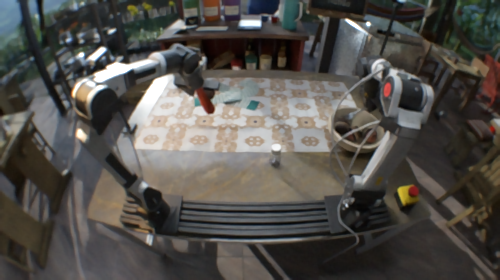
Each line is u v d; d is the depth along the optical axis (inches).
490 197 34.32
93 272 28.49
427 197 57.26
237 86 42.06
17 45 100.15
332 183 27.58
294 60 60.76
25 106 63.27
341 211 21.76
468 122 59.89
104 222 18.40
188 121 33.39
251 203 23.20
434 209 53.85
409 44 64.38
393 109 13.24
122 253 35.64
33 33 34.00
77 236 33.50
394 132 13.41
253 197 25.03
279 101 39.58
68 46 53.58
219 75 44.84
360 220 20.36
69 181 44.59
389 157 14.74
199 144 29.92
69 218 36.03
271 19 54.79
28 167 25.74
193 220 20.72
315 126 35.43
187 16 51.89
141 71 12.60
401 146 13.82
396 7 29.33
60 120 63.24
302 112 37.86
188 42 58.40
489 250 38.98
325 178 28.10
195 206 21.90
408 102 13.09
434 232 47.88
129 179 13.75
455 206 54.31
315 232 21.32
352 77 50.24
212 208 22.07
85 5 41.19
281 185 26.71
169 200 21.59
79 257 29.44
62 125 61.32
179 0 51.46
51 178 36.05
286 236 21.54
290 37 48.89
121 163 12.64
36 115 62.07
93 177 48.71
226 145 30.57
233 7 52.36
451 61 80.90
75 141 56.96
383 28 60.41
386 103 13.94
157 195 16.90
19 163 21.89
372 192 17.93
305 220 22.28
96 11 44.38
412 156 70.40
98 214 18.85
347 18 55.17
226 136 31.87
